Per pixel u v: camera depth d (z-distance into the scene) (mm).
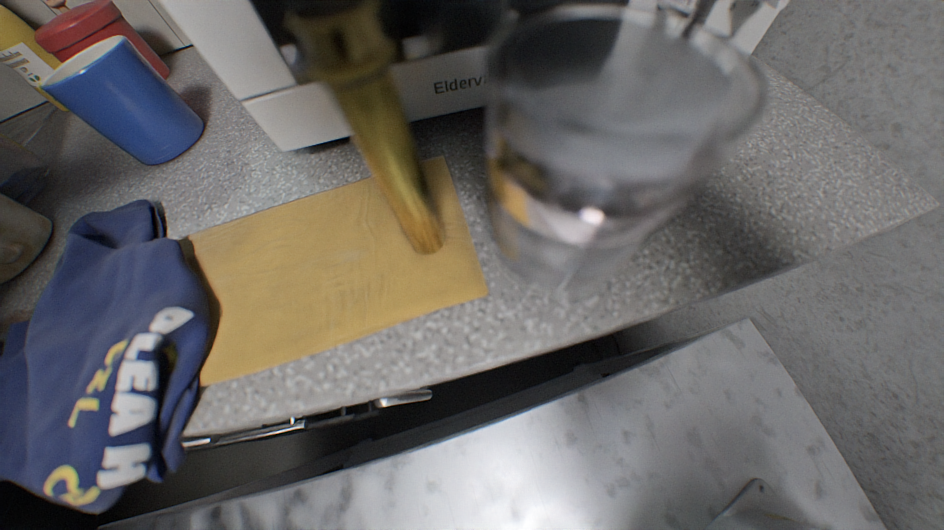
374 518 215
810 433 220
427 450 240
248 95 168
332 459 591
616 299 150
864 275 237
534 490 220
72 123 320
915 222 192
